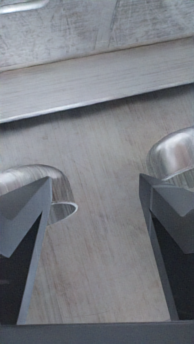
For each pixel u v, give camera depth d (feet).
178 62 2.258
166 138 1.558
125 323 0.283
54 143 2.149
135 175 2.147
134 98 2.284
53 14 1.782
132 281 1.980
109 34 2.081
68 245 1.997
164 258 0.463
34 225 0.500
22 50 1.959
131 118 2.245
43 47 1.985
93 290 1.947
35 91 2.106
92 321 1.904
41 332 0.266
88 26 1.931
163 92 2.317
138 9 1.919
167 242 0.479
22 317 0.432
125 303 1.945
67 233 2.014
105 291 1.951
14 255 0.471
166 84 2.208
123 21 1.973
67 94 2.121
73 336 0.262
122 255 2.012
